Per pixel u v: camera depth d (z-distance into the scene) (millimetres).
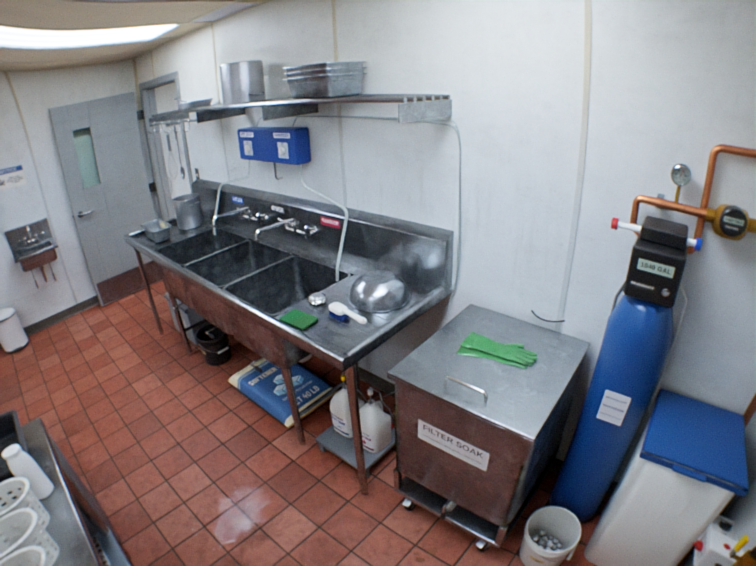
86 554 779
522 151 1553
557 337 1657
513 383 1427
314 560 1633
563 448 1935
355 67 1734
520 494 1397
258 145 2421
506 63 1447
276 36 2140
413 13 1592
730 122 1023
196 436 2325
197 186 3217
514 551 1622
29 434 1112
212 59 2607
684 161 1169
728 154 1061
